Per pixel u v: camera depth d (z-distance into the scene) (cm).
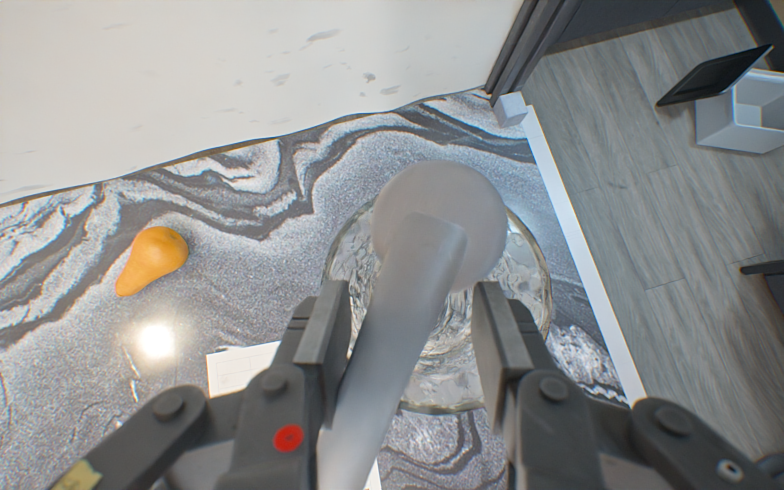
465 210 10.8
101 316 53.8
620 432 6.8
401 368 9.5
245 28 38.4
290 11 38.3
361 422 9.3
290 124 57.5
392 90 55.9
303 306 10.6
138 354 52.8
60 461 50.0
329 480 9.2
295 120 56.9
